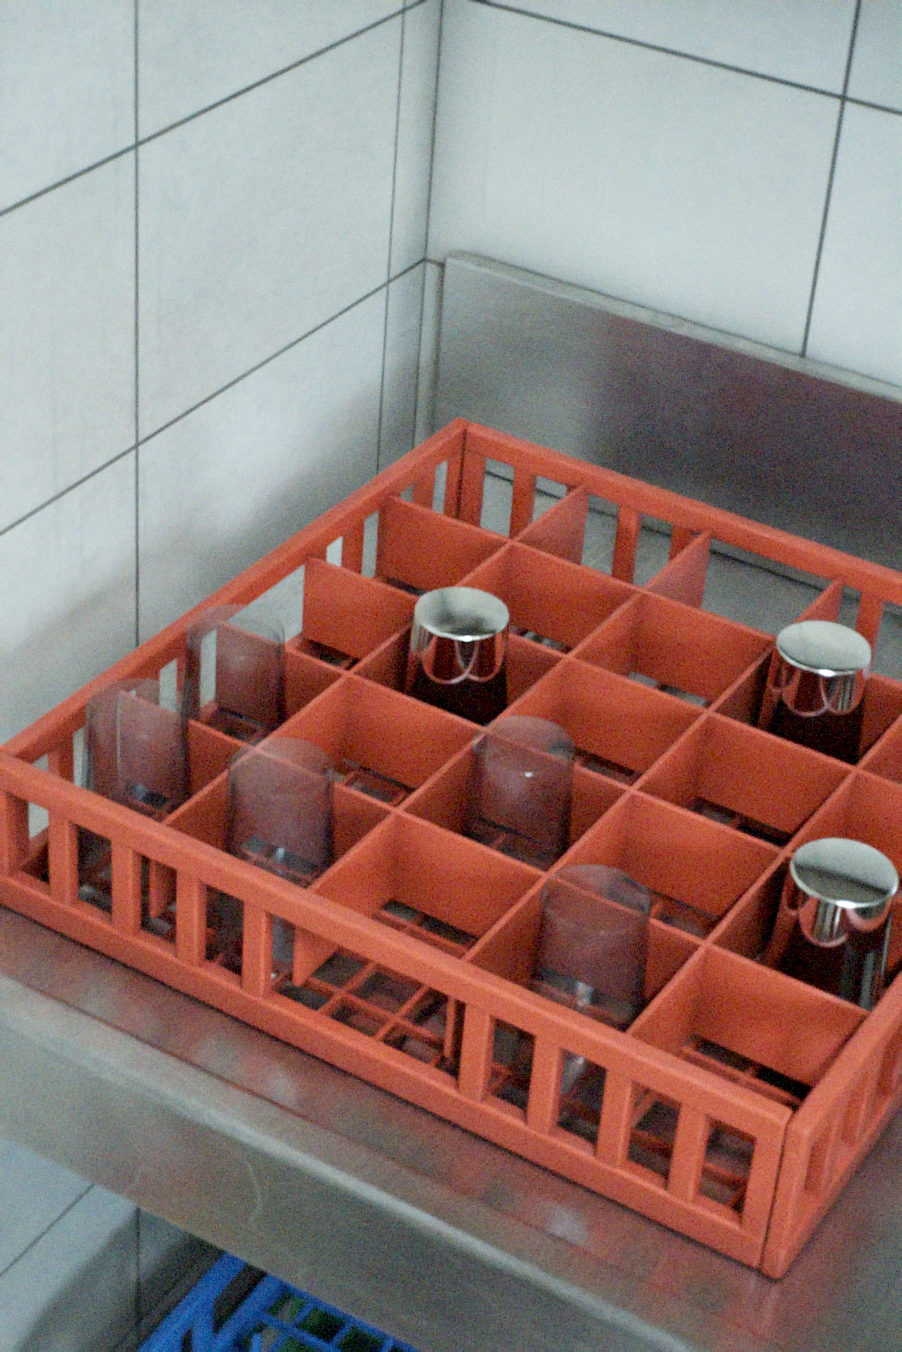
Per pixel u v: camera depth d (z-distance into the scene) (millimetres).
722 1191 1306
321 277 1752
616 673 1618
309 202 1705
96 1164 1361
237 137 1601
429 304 1892
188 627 1526
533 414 1857
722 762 1513
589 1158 1290
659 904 1474
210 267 1624
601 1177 1291
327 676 1520
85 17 1424
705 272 1759
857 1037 1260
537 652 1551
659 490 1697
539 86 1759
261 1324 1961
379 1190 1261
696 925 1470
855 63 1632
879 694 1549
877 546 1758
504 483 1893
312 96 1663
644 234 1770
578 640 1655
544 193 1797
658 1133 1338
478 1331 1260
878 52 1620
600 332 1795
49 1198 1858
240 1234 1324
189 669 1545
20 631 1574
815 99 1658
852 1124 1303
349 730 1530
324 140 1694
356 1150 1283
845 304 1714
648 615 1615
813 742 1501
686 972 1309
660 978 1354
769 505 1788
